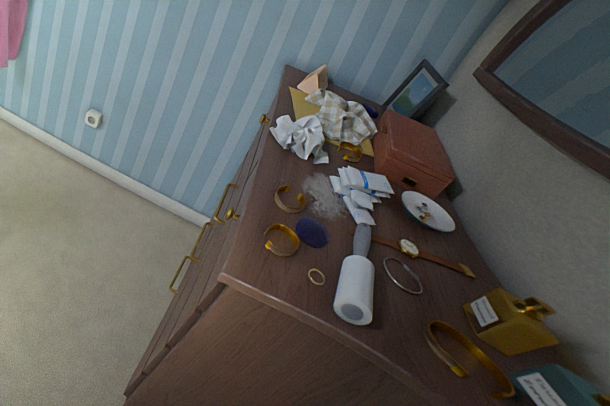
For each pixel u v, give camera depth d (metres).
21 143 2.044
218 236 0.997
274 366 0.607
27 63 1.965
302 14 1.252
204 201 1.691
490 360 0.500
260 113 1.438
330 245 0.649
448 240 0.689
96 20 1.684
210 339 0.666
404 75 1.119
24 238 1.552
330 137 0.952
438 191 0.773
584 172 0.616
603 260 0.563
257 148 1.148
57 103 1.948
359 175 0.735
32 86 1.998
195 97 1.560
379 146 0.903
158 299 1.385
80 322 1.265
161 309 1.347
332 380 0.552
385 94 1.169
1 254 1.465
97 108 1.831
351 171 0.744
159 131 1.698
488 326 0.553
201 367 0.709
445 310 0.559
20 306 1.285
